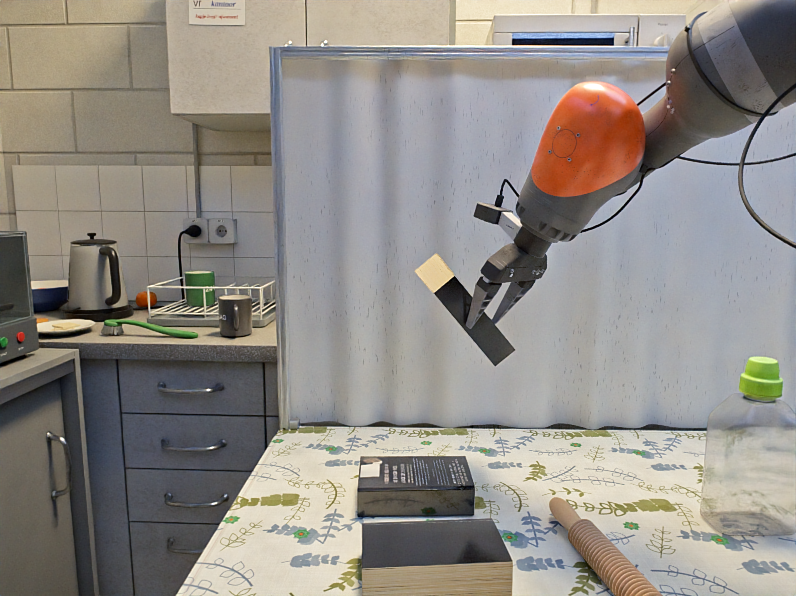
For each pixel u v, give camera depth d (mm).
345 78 1103
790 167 1110
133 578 1483
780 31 570
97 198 1901
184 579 1469
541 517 843
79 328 1404
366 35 1481
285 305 1138
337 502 883
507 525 821
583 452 1072
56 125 1878
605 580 675
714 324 1167
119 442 1421
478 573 653
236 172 1869
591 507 873
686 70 629
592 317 1158
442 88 1103
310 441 1116
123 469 1431
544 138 758
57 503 1310
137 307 1825
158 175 1881
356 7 1472
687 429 1315
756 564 732
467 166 1124
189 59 1508
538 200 770
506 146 1124
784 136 1106
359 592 675
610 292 1160
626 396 1189
